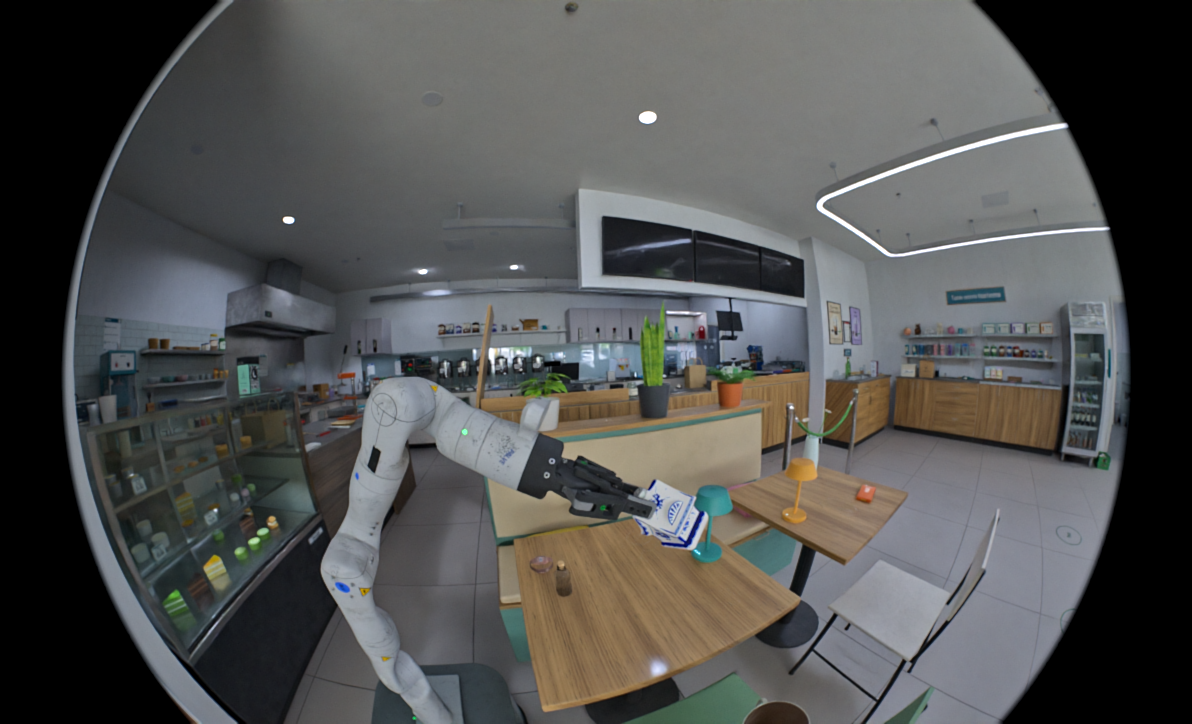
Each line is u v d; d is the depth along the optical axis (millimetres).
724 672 759
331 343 4346
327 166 1300
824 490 939
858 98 819
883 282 3508
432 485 2871
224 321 1594
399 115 1136
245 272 1860
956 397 2158
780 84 981
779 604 467
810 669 617
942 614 441
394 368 4797
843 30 400
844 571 1127
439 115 1260
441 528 2028
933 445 2287
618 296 6212
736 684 443
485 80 1063
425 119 1256
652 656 402
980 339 1853
